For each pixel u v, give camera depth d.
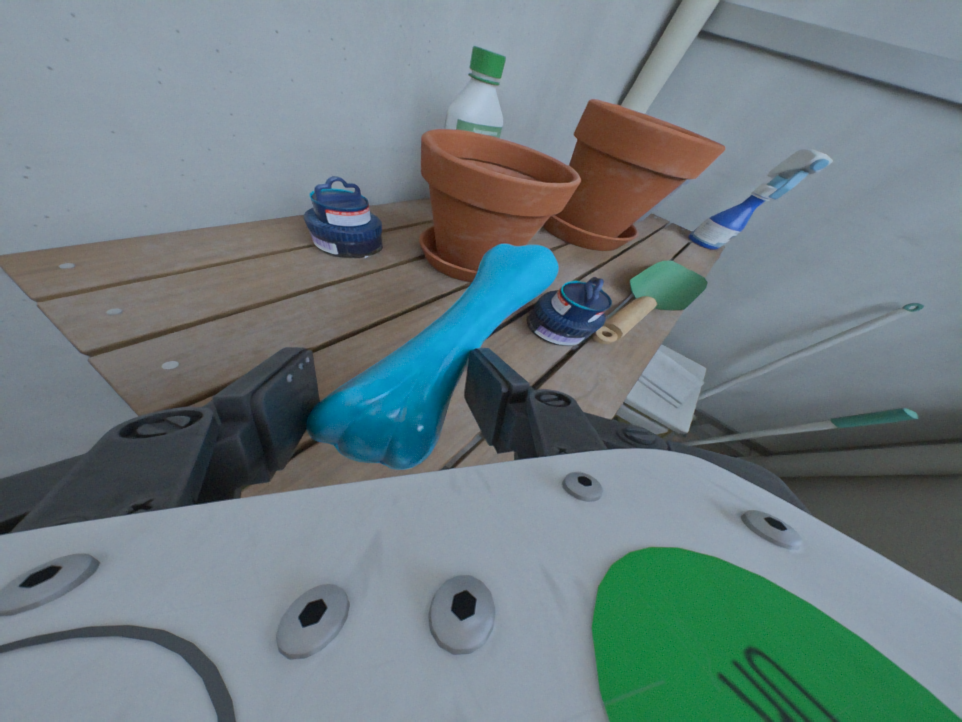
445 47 0.260
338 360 0.180
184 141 0.196
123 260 0.193
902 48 0.367
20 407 0.258
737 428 0.946
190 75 0.176
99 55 0.151
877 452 0.657
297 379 0.076
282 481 0.131
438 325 0.107
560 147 0.521
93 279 0.177
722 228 0.483
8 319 0.207
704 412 0.975
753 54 0.442
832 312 0.599
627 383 0.230
